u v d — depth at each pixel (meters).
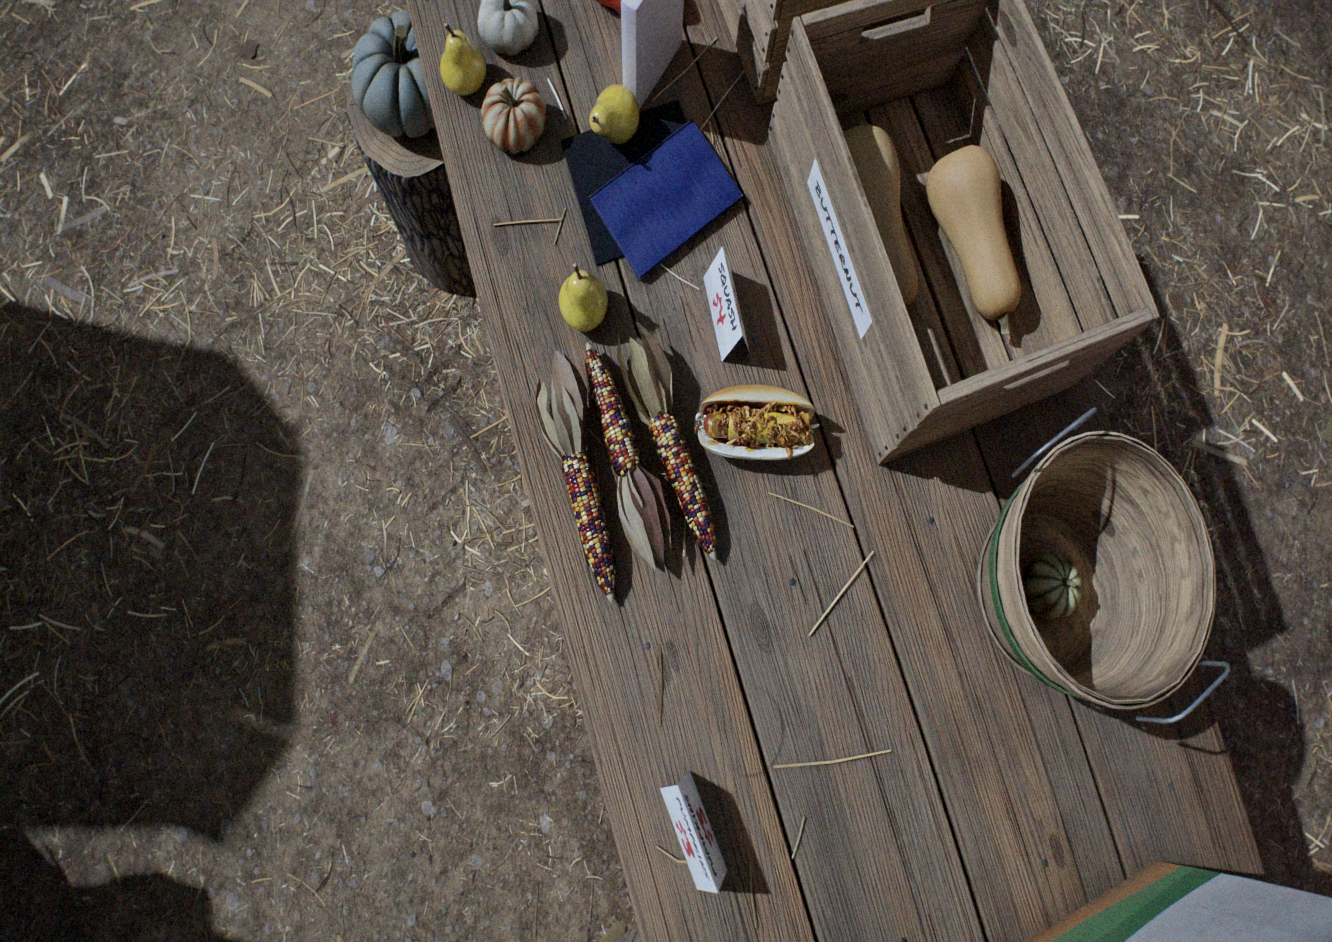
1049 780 0.987
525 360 1.083
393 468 1.958
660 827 0.959
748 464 1.063
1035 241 1.086
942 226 1.097
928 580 1.038
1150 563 0.955
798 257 1.133
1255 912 0.729
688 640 1.009
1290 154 2.286
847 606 1.027
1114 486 0.962
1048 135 0.999
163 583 1.872
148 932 1.694
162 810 1.756
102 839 1.733
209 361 2.001
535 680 1.861
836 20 0.971
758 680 1.002
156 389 1.979
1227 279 2.173
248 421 1.970
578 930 1.745
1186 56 2.344
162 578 1.875
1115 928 0.856
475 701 1.845
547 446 1.058
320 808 1.777
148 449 1.944
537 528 1.034
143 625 1.848
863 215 0.912
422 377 2.013
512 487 1.960
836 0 1.042
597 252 1.118
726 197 1.133
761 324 1.108
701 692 0.996
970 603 1.033
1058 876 0.961
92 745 1.779
